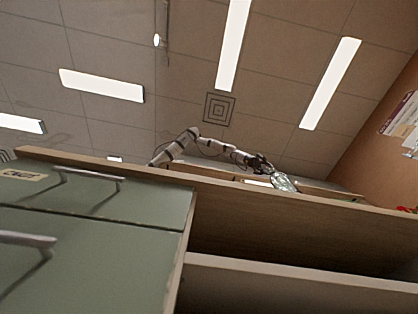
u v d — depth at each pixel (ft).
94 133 7.274
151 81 6.092
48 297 0.479
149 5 4.976
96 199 0.883
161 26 5.233
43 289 0.493
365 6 4.854
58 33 5.404
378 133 6.068
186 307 0.992
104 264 0.592
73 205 0.813
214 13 5.031
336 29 5.151
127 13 5.089
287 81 5.965
